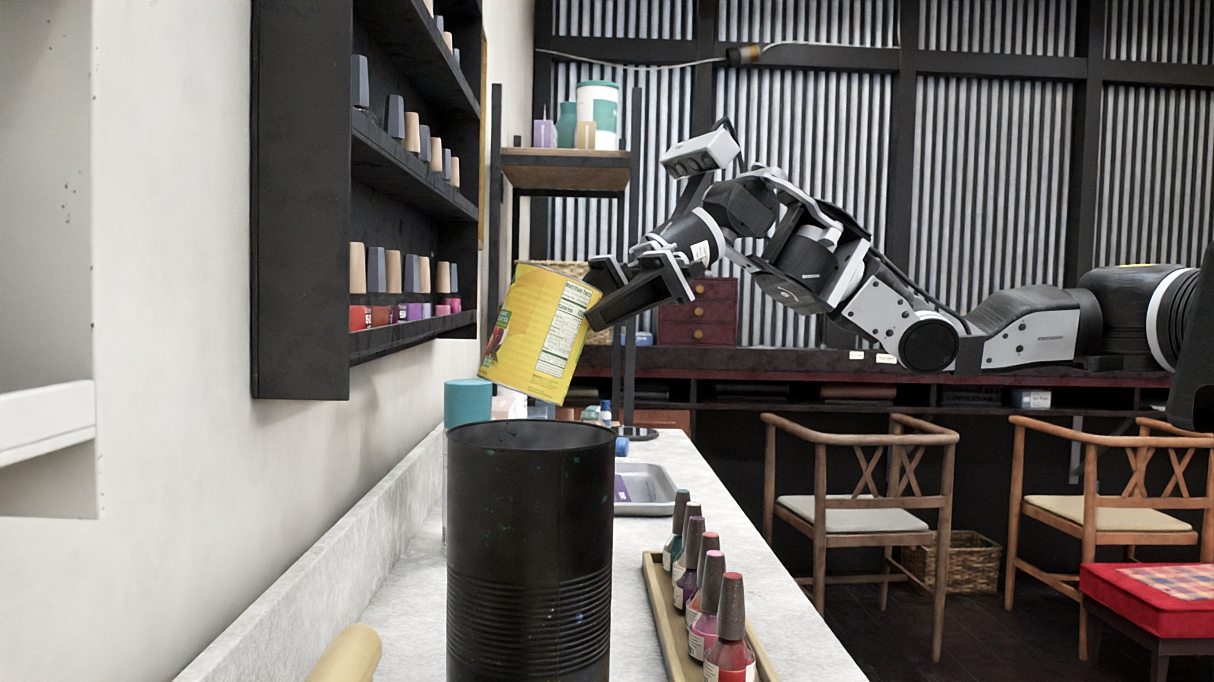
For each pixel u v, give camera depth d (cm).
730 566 81.5
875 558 335.9
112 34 34.0
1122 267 72.9
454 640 44.3
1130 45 332.4
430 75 88.5
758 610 70.2
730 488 332.2
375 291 66.9
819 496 244.0
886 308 71.7
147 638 38.0
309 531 61.8
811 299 71.1
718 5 326.9
